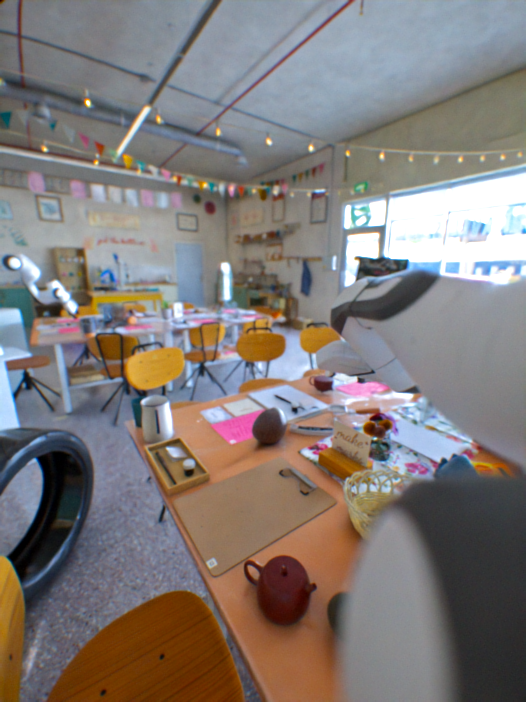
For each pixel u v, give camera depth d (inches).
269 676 17.62
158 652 28.50
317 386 56.93
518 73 143.68
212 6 95.83
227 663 27.96
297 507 29.94
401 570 2.73
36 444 48.39
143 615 31.43
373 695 2.42
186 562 56.63
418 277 9.71
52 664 41.95
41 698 38.36
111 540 60.96
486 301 6.52
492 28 118.74
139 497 72.44
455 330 7.00
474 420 6.31
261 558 24.73
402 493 3.59
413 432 44.04
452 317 7.59
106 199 302.22
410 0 107.58
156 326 121.39
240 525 27.73
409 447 40.25
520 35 121.36
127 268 315.98
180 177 226.89
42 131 218.85
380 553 3.14
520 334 5.01
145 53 137.33
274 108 181.79
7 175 258.18
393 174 195.11
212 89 163.71
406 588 2.58
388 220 205.34
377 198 210.90
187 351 134.59
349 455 35.63
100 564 56.05
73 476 63.72
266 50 133.98
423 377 8.45
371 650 2.60
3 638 21.53
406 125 189.04
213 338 122.72
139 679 26.64
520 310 5.28
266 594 20.29
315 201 254.91
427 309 8.87
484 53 133.12
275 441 40.08
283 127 204.23
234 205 359.52
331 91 163.54
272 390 58.59
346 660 2.97
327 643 19.20
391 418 37.34
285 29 122.13
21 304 265.71
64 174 279.57
